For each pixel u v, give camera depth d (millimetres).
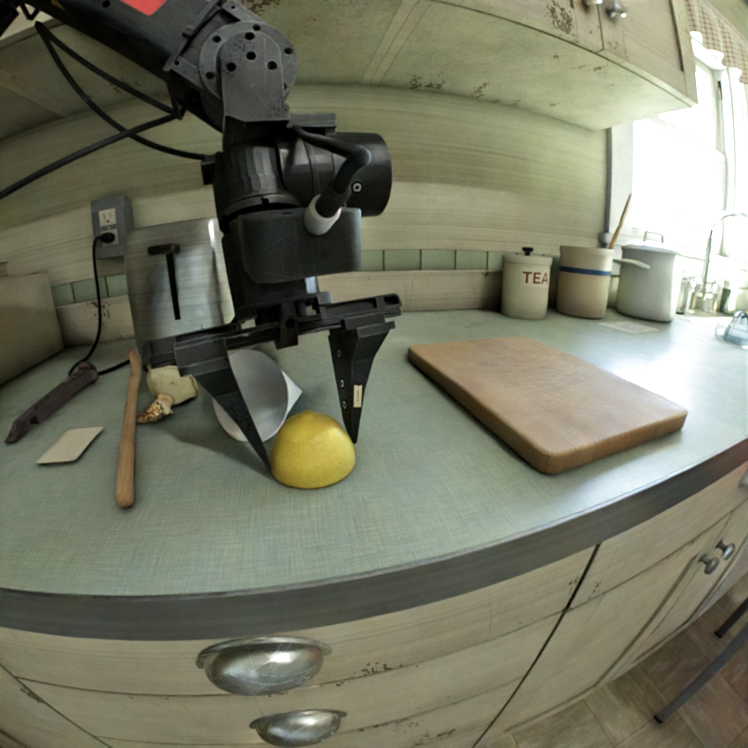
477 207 722
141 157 531
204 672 205
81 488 199
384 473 227
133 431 248
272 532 177
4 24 98
